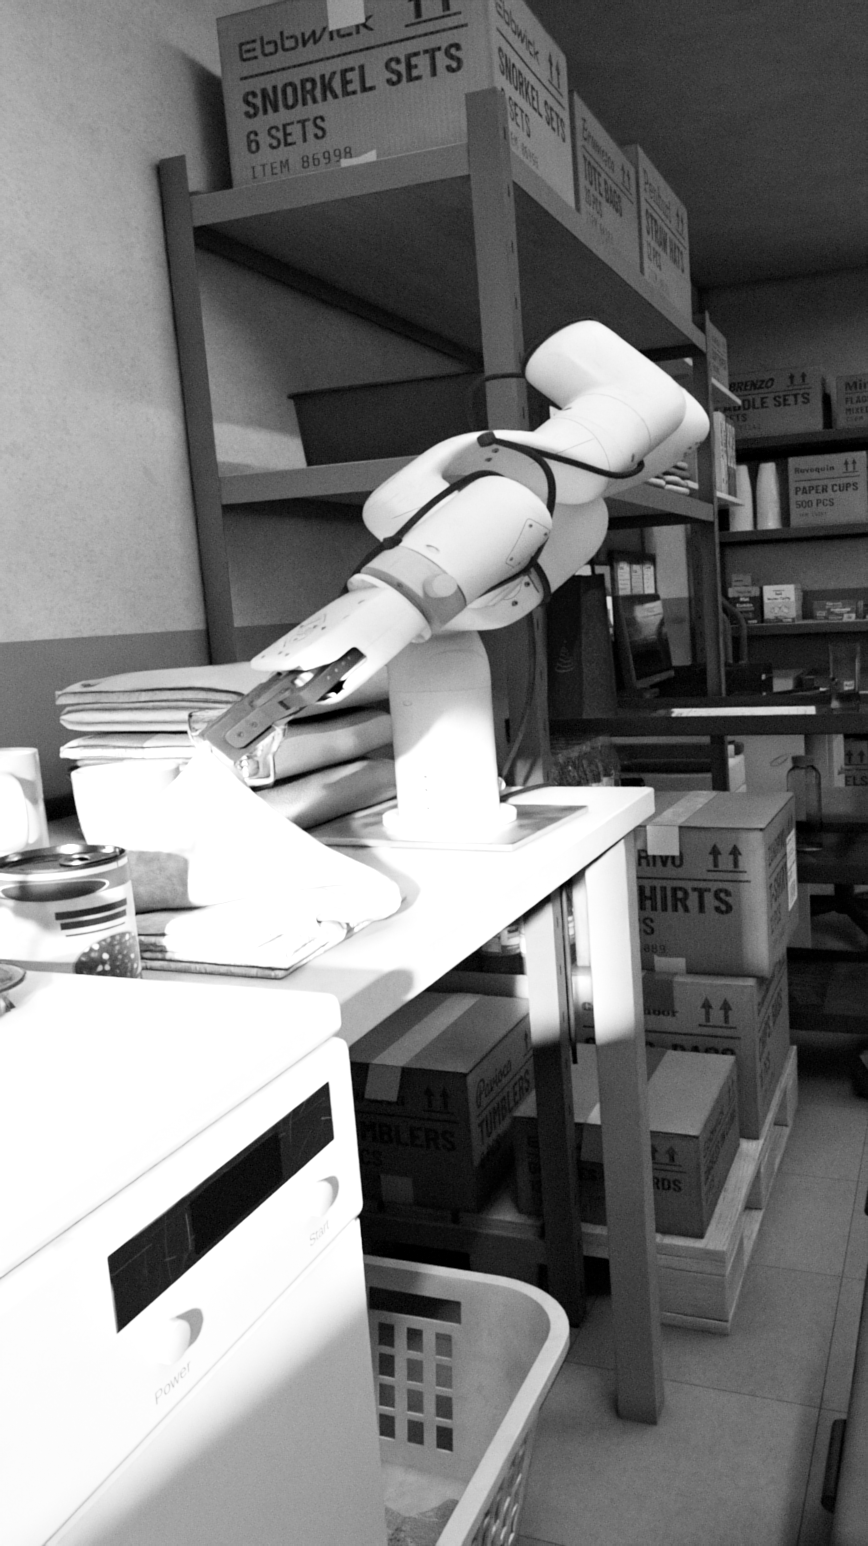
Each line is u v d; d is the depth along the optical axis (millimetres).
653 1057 1906
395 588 892
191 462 1667
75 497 1460
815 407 4501
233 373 1783
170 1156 433
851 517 4518
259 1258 473
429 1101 1748
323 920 780
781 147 3456
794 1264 1799
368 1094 1754
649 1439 1443
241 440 1800
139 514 1573
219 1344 447
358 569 954
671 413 1087
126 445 1551
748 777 3235
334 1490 535
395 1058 1786
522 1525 1319
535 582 1098
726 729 2297
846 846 2521
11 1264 354
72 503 1454
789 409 4534
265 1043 487
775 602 4684
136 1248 402
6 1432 348
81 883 689
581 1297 1681
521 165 1526
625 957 1382
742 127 3292
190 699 1174
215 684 1161
